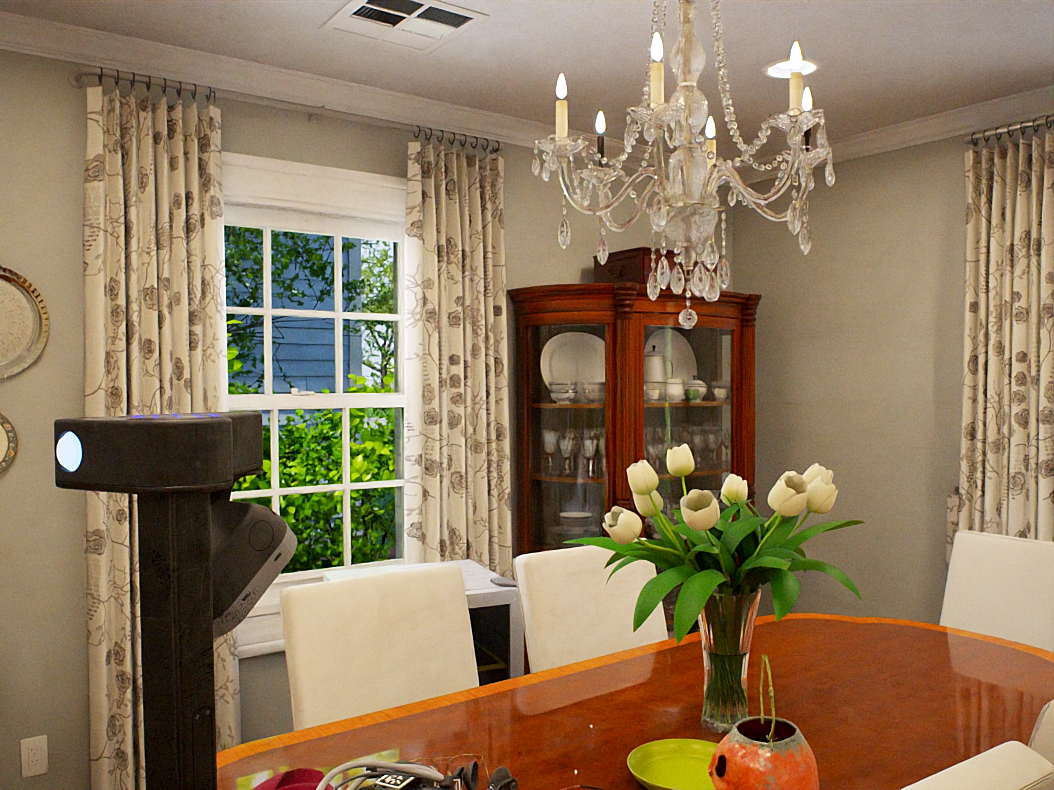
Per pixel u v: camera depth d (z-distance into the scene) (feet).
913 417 11.367
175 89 8.735
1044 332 9.558
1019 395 9.822
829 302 12.364
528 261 11.417
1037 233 9.671
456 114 10.546
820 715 5.721
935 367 11.107
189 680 1.972
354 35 8.265
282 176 9.333
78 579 8.302
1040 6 7.603
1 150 7.832
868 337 11.876
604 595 7.887
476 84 9.730
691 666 6.757
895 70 9.261
